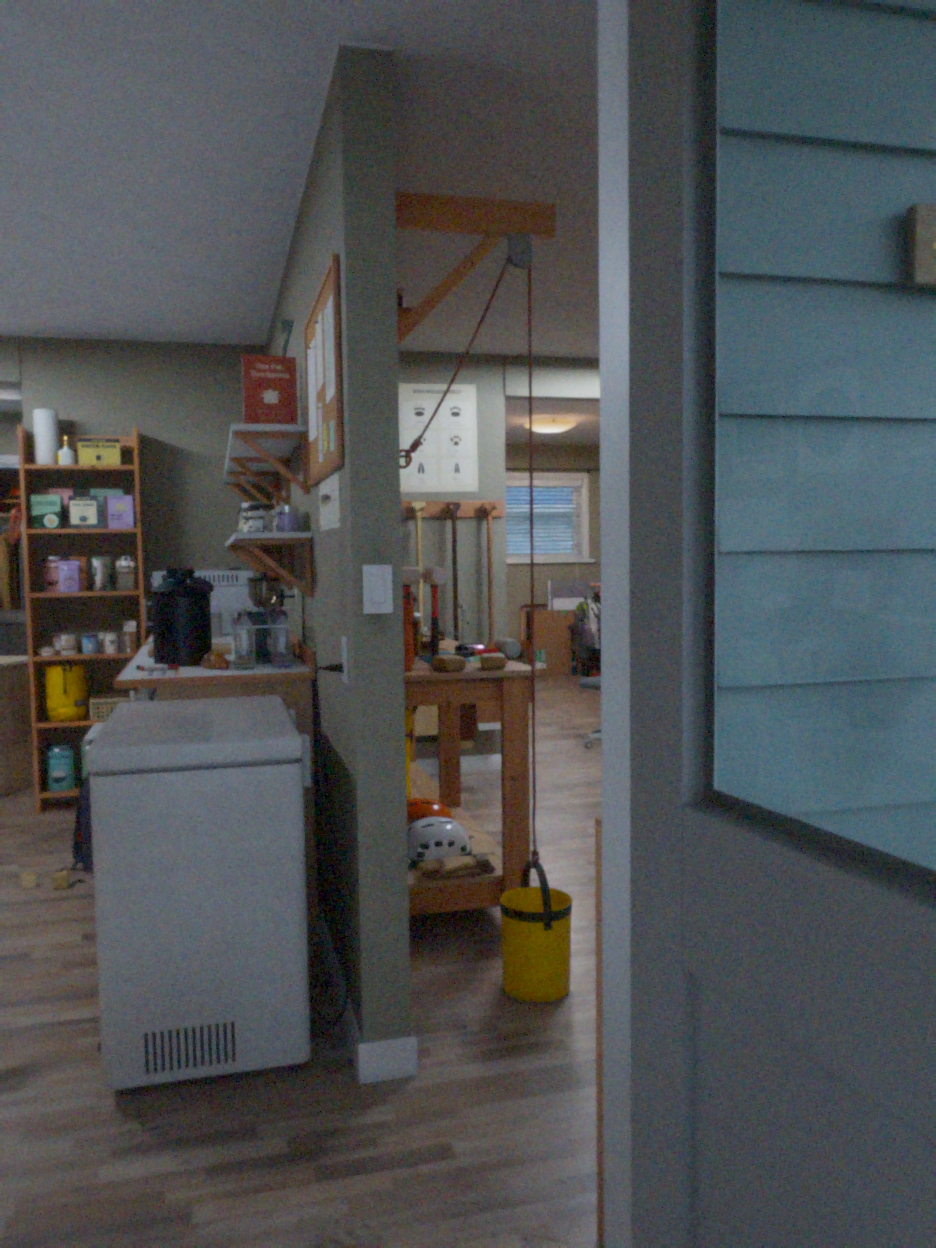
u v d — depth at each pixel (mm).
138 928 2259
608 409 1218
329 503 2658
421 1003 2777
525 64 2311
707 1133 991
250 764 2324
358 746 2314
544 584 10315
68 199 3128
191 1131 2172
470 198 2637
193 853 2278
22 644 6610
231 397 5262
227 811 2292
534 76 2370
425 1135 2144
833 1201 818
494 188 3089
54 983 2945
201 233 3474
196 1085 2362
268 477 4869
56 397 5045
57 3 2029
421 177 2991
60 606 5117
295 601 3788
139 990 2268
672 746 998
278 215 3303
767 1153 900
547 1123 2182
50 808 5037
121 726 2502
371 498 2282
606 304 1213
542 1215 1879
